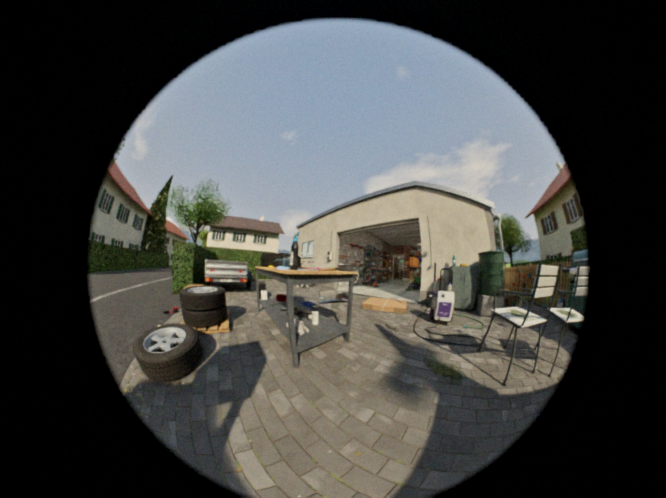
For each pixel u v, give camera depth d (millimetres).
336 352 933
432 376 469
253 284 4039
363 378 603
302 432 190
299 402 376
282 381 511
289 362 722
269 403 315
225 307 1035
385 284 6389
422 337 1025
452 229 1926
